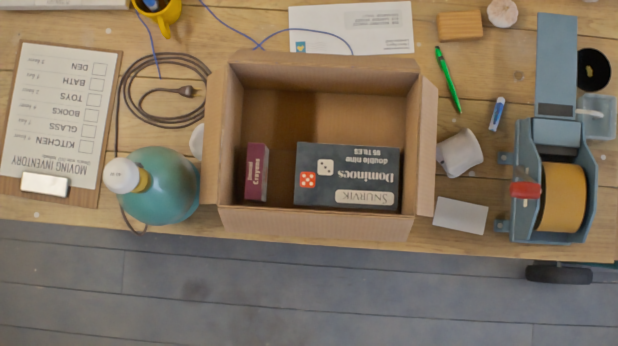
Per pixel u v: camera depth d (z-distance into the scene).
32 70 1.484
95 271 2.292
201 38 1.495
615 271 2.291
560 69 1.413
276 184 1.469
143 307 2.284
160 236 2.301
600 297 2.291
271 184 1.469
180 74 1.489
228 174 1.332
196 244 2.300
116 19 1.498
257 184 1.360
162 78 1.498
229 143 1.323
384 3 1.499
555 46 1.416
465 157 1.409
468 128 1.483
